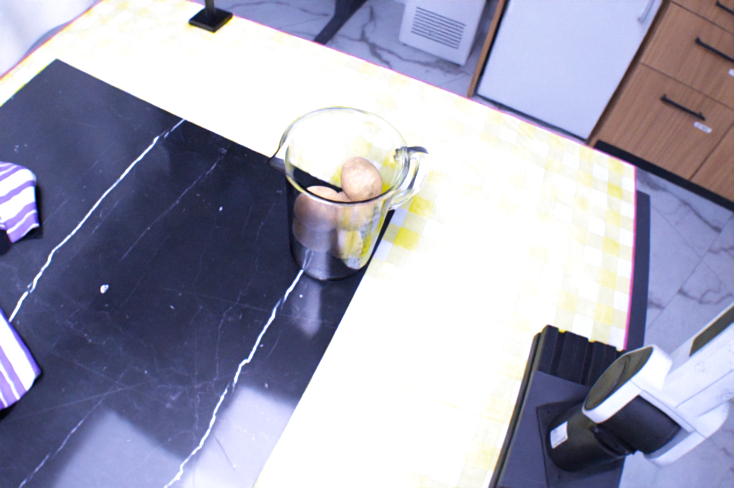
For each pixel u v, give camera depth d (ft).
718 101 4.479
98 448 1.187
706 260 4.813
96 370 1.378
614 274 1.908
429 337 1.659
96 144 2.062
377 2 7.669
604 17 4.712
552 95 5.621
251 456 1.278
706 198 5.514
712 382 0.751
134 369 1.413
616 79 5.085
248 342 1.558
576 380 1.435
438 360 1.598
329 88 2.521
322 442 1.351
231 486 1.195
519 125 2.504
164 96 2.342
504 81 5.810
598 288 1.854
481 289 1.817
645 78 4.798
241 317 1.620
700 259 4.819
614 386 0.967
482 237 1.991
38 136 2.039
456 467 1.320
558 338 1.574
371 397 1.481
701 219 5.269
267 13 7.108
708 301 4.403
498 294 1.807
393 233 1.961
